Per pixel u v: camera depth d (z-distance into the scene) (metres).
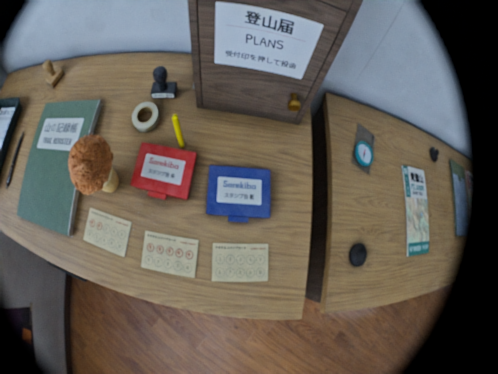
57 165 0.370
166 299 0.333
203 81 0.357
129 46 0.471
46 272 0.869
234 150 0.408
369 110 0.501
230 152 0.406
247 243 0.364
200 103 0.414
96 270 0.337
